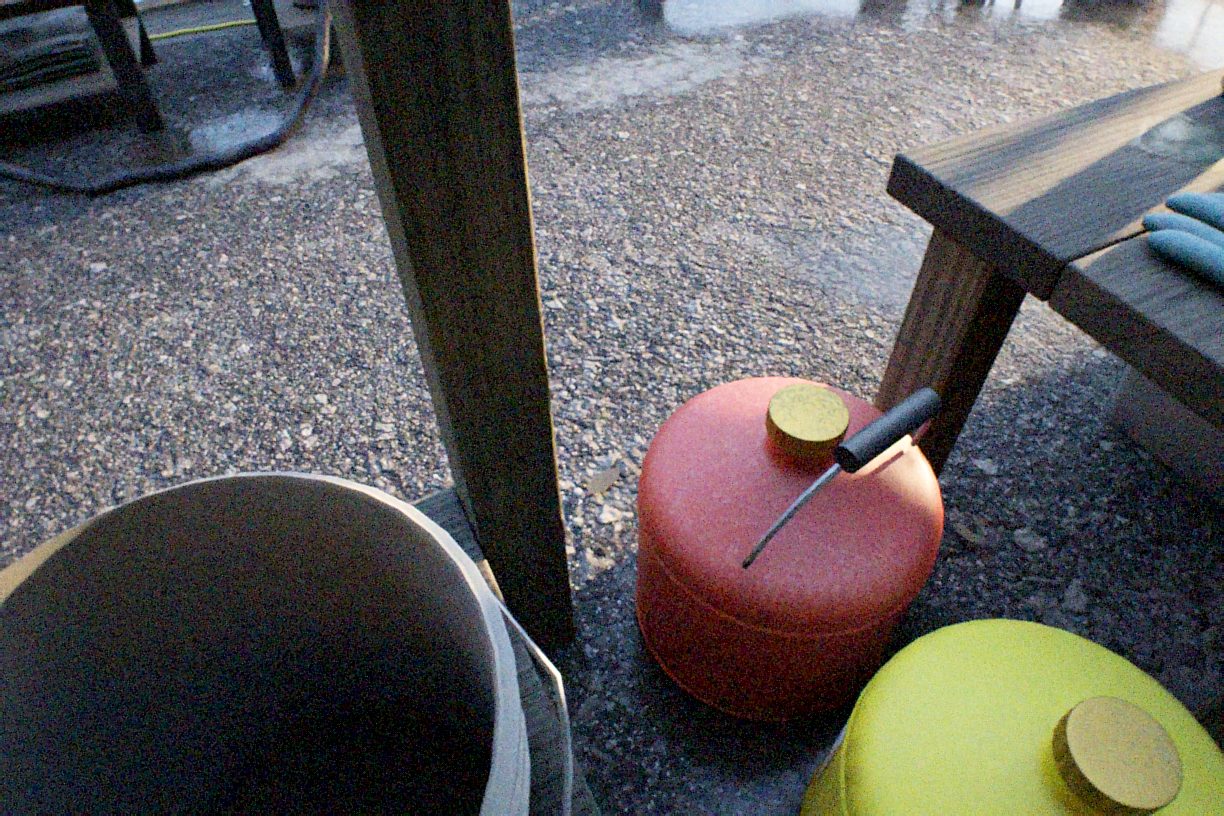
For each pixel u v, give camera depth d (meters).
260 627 0.385
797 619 0.549
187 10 2.126
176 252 1.243
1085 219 0.530
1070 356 1.050
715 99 1.647
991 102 1.645
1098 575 0.800
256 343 1.076
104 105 1.671
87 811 0.338
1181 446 0.872
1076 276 0.489
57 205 1.360
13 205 1.364
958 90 1.689
